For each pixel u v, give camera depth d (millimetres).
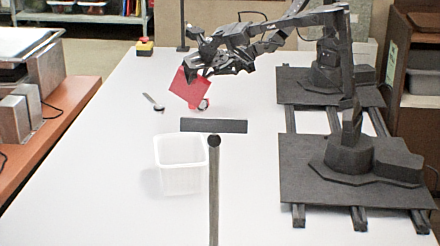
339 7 1290
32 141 1715
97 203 1367
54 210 1339
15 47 1933
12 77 1874
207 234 1253
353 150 1384
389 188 1370
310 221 1301
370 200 1320
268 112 1880
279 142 1597
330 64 1964
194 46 3267
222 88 2083
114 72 2241
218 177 1016
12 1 5633
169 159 1575
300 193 1347
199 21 3196
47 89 1990
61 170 1515
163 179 1372
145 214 1325
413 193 1349
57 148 1634
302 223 1268
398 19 2810
